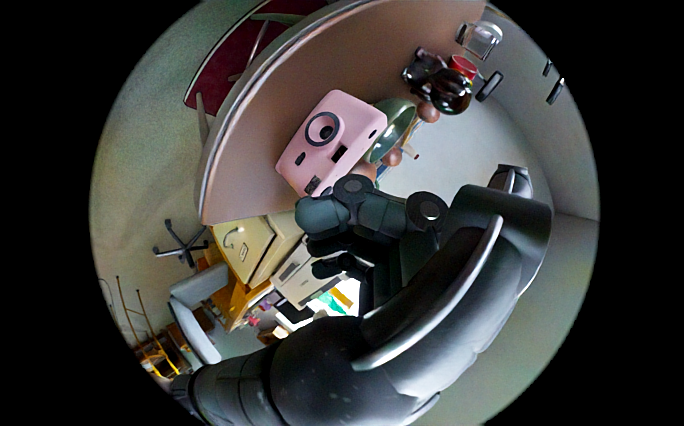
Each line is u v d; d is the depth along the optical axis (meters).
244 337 1.540
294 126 0.103
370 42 0.056
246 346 1.393
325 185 0.118
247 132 0.071
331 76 0.078
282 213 0.364
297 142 0.111
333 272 0.086
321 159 0.106
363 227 0.068
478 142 0.542
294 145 0.113
